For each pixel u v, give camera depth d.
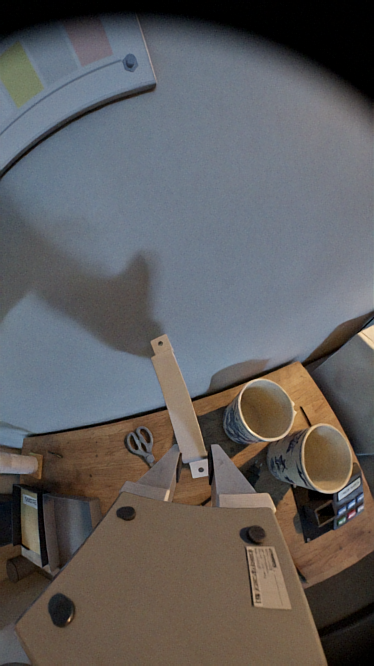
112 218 0.068
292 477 0.146
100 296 0.134
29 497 0.427
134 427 0.460
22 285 0.099
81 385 0.281
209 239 0.084
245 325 0.187
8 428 0.517
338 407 0.210
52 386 0.268
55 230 0.067
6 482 1.060
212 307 0.158
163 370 0.118
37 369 0.215
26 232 0.060
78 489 0.404
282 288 0.117
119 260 0.103
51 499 0.394
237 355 0.264
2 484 1.002
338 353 0.191
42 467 0.503
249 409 0.332
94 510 0.317
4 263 0.074
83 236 0.077
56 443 0.543
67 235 0.073
